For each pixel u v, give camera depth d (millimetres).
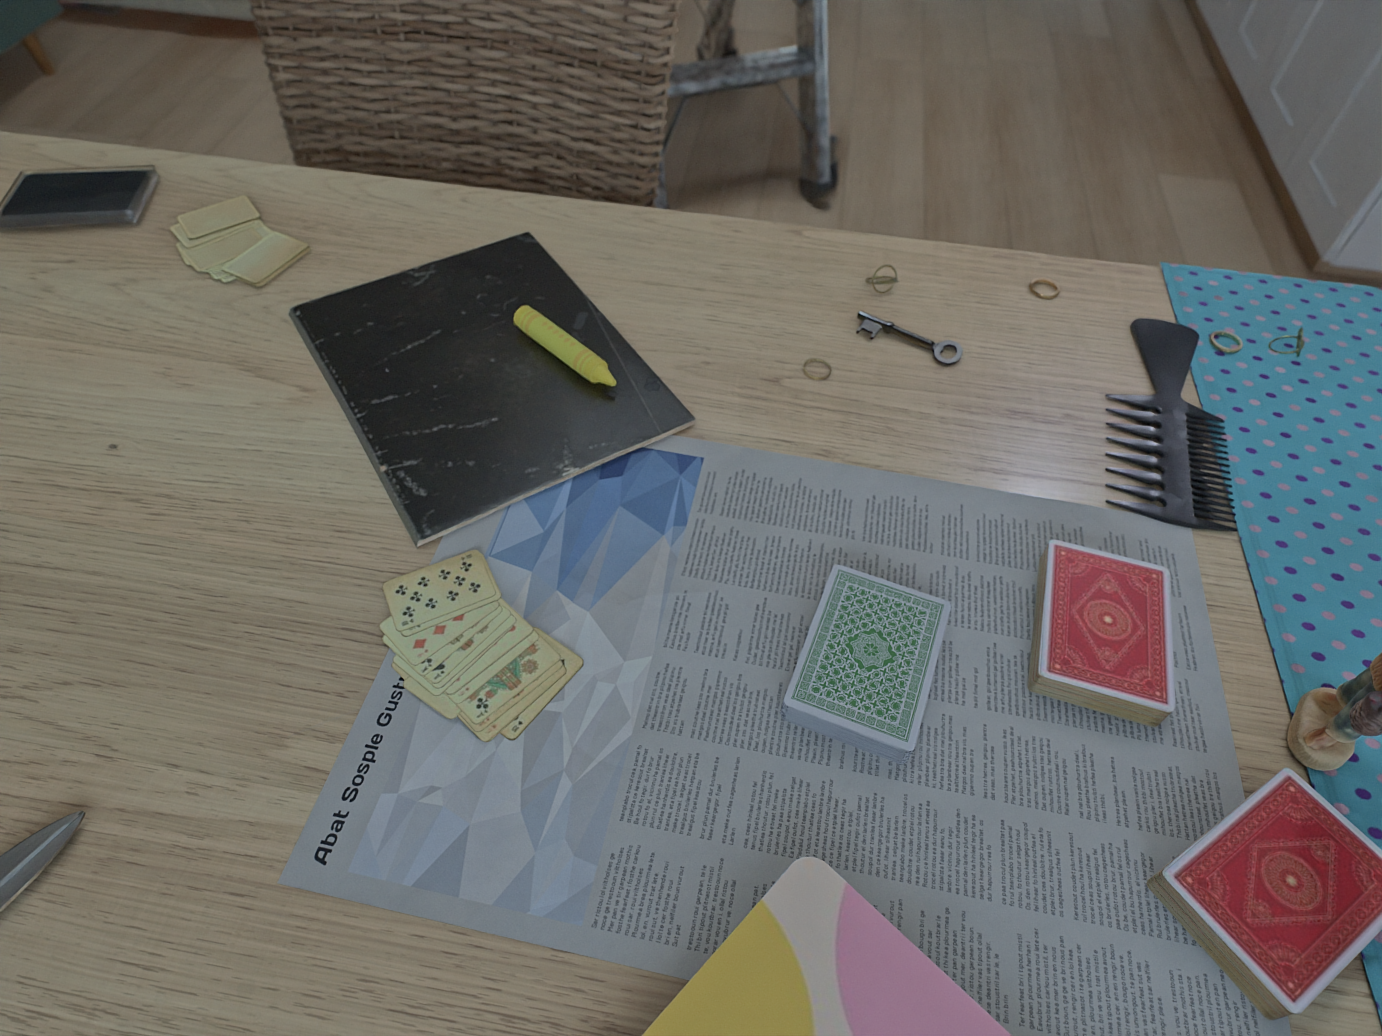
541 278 624
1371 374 589
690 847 383
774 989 332
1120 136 2262
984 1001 349
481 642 440
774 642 449
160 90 2278
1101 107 2356
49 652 435
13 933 355
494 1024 340
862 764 409
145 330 586
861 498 511
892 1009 329
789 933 344
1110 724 425
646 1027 341
